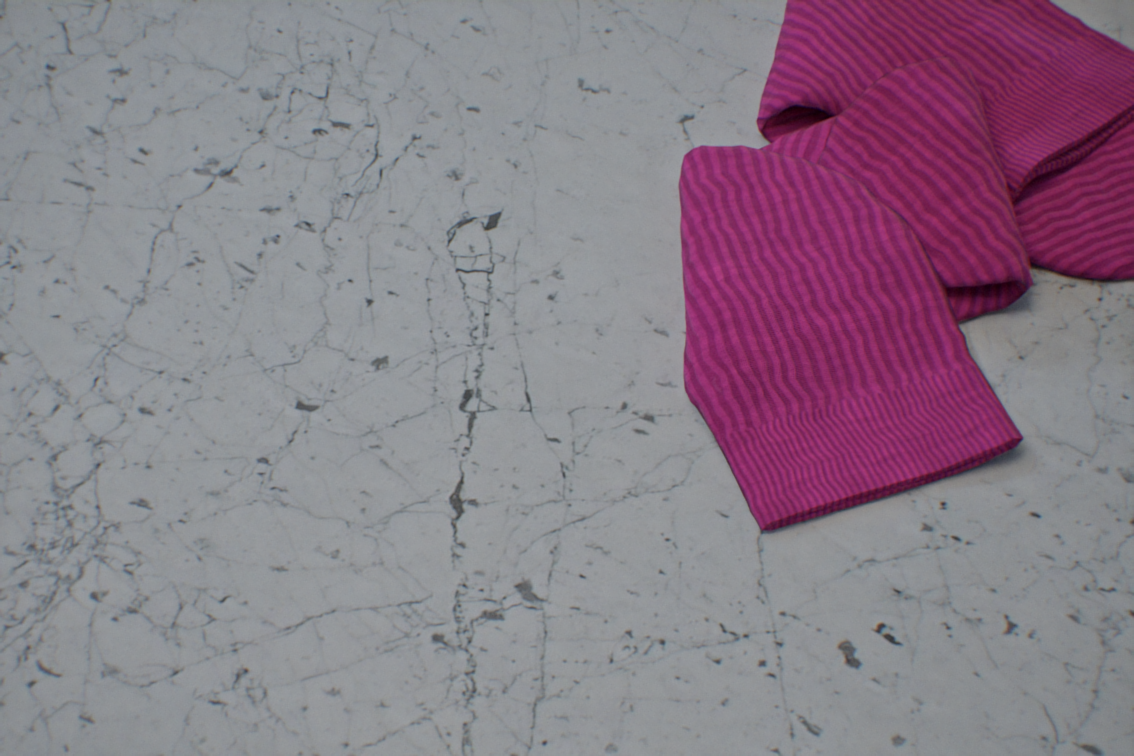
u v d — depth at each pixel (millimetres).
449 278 860
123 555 800
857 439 815
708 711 766
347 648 780
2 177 888
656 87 907
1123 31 919
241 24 928
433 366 840
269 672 776
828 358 828
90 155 893
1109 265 853
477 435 824
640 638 781
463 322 850
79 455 822
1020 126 880
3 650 781
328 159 891
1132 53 903
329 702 770
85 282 862
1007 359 838
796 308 833
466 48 919
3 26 929
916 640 779
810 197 856
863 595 788
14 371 841
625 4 931
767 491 804
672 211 875
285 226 874
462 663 777
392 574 795
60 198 883
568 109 902
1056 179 875
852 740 760
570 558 797
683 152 890
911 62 897
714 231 848
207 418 829
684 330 847
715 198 857
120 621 787
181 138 897
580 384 835
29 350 846
